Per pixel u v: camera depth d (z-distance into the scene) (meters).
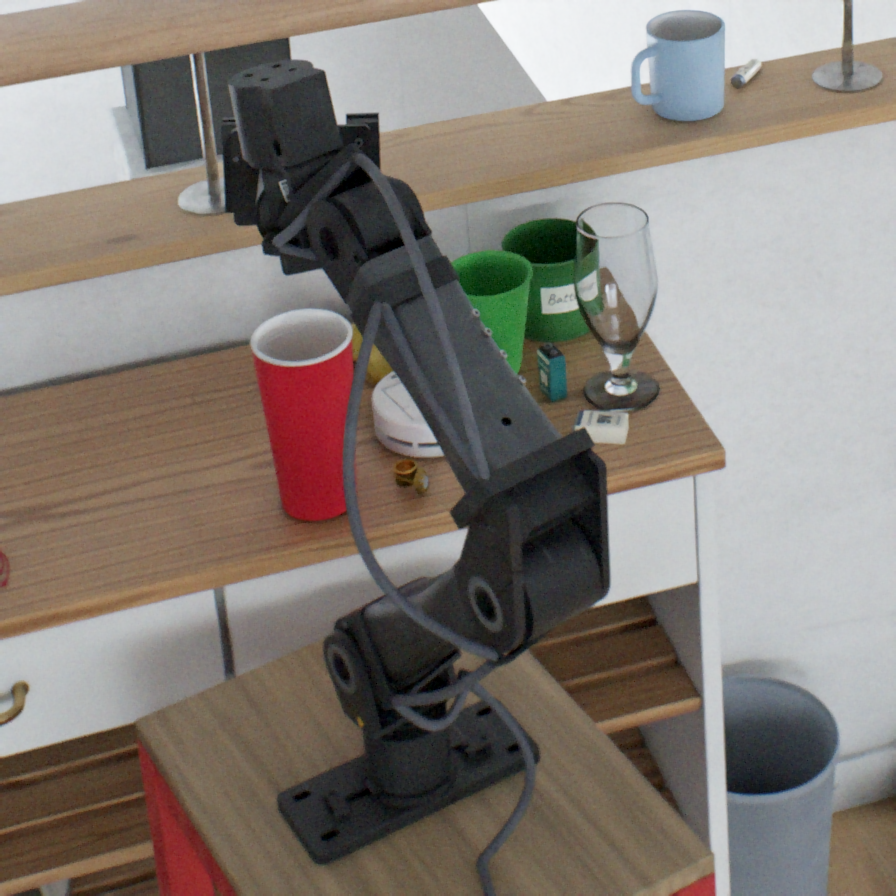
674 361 2.408
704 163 2.327
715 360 2.423
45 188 8.111
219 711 1.810
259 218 1.575
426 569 1.990
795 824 2.416
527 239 2.251
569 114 2.368
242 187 1.670
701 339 2.407
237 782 1.737
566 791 1.706
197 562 1.921
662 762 2.336
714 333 2.409
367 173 1.565
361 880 1.639
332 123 1.558
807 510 2.534
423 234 1.511
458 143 2.322
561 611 1.449
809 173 2.369
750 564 2.539
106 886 2.264
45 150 8.057
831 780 2.447
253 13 2.133
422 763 1.681
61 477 2.047
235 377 2.178
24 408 2.154
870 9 3.176
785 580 2.562
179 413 2.128
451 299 1.488
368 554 1.390
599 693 2.160
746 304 2.407
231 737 1.782
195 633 1.945
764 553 2.539
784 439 2.488
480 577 1.446
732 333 2.416
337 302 2.263
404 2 2.165
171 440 2.088
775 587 2.561
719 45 2.313
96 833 2.039
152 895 2.241
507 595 1.423
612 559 2.045
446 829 1.679
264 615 1.959
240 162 1.665
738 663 2.586
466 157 2.293
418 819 1.689
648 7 4.196
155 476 2.038
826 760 2.506
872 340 2.473
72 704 1.935
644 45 4.262
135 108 6.915
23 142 8.022
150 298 2.201
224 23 2.124
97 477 2.043
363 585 1.977
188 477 2.033
